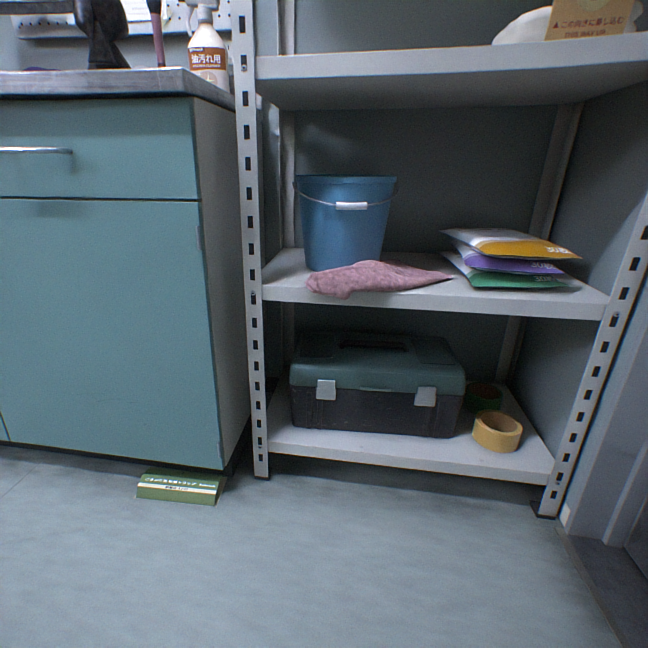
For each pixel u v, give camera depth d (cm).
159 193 62.2
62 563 72.2
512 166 91.0
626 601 66.6
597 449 70.1
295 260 91.9
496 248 67.0
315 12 86.3
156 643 60.3
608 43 51.4
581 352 77.1
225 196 73.7
